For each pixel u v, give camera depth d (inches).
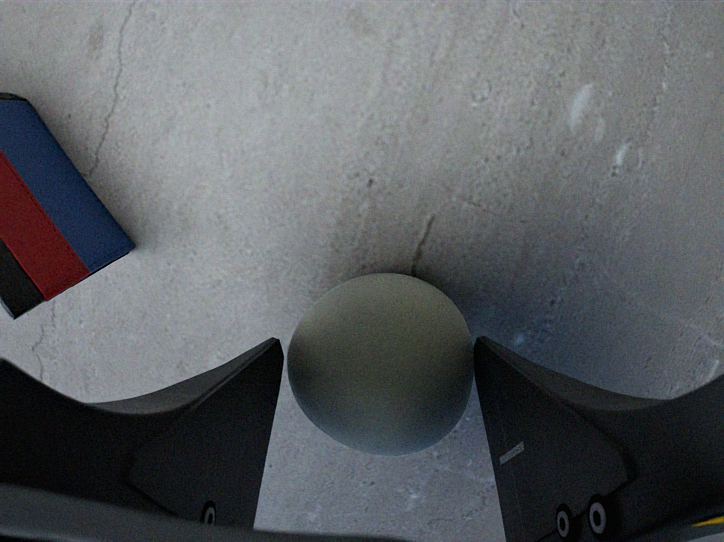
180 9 5.72
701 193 6.41
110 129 6.31
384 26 5.83
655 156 6.26
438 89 6.10
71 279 5.10
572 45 5.79
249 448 4.32
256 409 4.59
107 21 5.73
